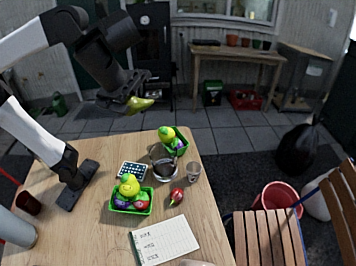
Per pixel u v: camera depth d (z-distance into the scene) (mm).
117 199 365
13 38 148
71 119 1963
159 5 1188
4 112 206
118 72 278
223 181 1275
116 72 273
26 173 1239
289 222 576
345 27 1475
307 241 799
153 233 345
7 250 229
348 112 1346
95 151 560
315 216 853
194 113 2012
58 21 159
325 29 1580
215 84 1919
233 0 5715
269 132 1732
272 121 1893
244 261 478
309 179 1210
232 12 5213
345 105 1385
